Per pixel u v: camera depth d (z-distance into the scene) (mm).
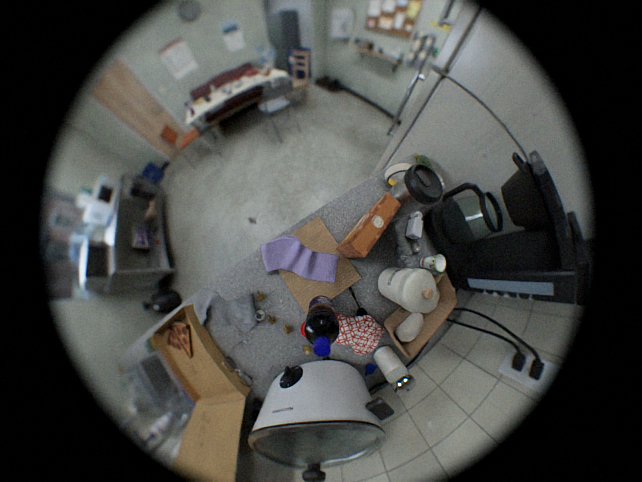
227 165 1494
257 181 1406
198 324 253
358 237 191
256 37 713
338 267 304
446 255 269
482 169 210
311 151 1487
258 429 72
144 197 1135
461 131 208
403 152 474
